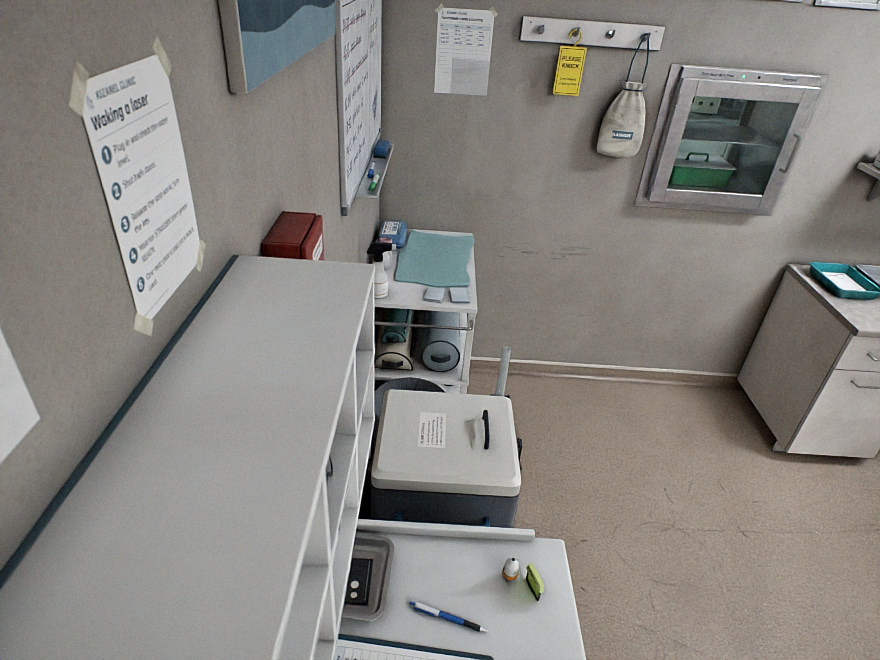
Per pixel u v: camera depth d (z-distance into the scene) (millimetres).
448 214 2553
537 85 2246
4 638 326
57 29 380
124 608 345
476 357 2986
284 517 407
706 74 2181
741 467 2554
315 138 1173
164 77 527
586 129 2334
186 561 373
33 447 384
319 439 473
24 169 359
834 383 2335
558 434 2657
